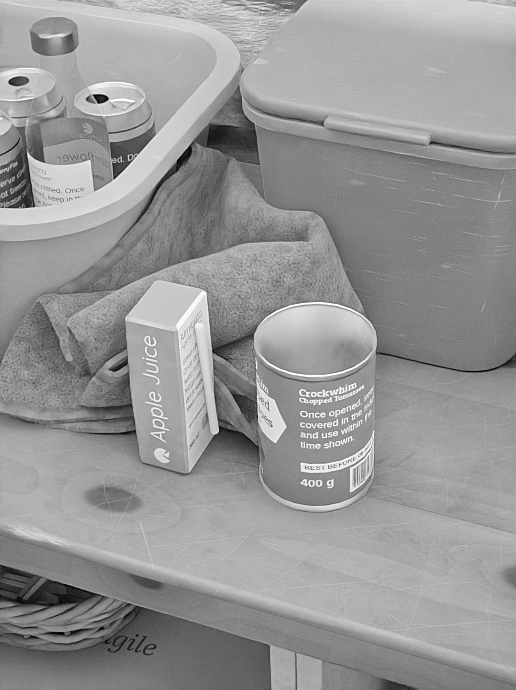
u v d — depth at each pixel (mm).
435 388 1011
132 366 906
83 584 916
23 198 1113
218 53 1103
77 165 1045
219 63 1089
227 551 891
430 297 990
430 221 949
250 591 864
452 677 829
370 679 1057
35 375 996
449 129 894
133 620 1279
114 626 1246
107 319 918
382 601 854
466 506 916
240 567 880
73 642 1242
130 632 1268
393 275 991
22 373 992
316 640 858
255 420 962
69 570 913
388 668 847
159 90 1173
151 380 907
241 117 1251
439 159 908
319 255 950
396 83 944
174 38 1146
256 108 951
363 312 1014
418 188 936
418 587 862
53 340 996
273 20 1183
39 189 1065
